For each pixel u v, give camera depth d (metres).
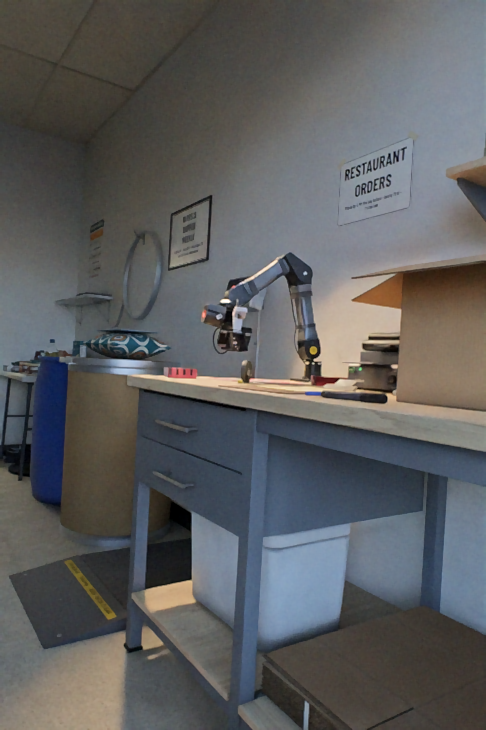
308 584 1.372
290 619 1.346
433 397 0.937
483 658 1.196
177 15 2.925
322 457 1.284
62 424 3.117
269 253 2.326
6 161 4.449
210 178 2.805
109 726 1.303
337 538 1.427
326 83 2.057
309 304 1.814
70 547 2.486
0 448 4.499
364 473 1.366
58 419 3.120
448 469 0.733
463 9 1.559
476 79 1.513
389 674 1.112
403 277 1.003
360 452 0.872
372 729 0.938
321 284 2.030
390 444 0.820
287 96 2.265
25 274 4.563
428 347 0.951
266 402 1.038
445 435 0.699
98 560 2.233
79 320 4.711
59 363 3.155
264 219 2.369
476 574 1.447
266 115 2.392
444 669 1.141
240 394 1.117
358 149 1.896
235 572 1.419
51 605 1.876
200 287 2.845
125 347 2.603
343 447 0.905
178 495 1.401
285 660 1.148
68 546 2.498
